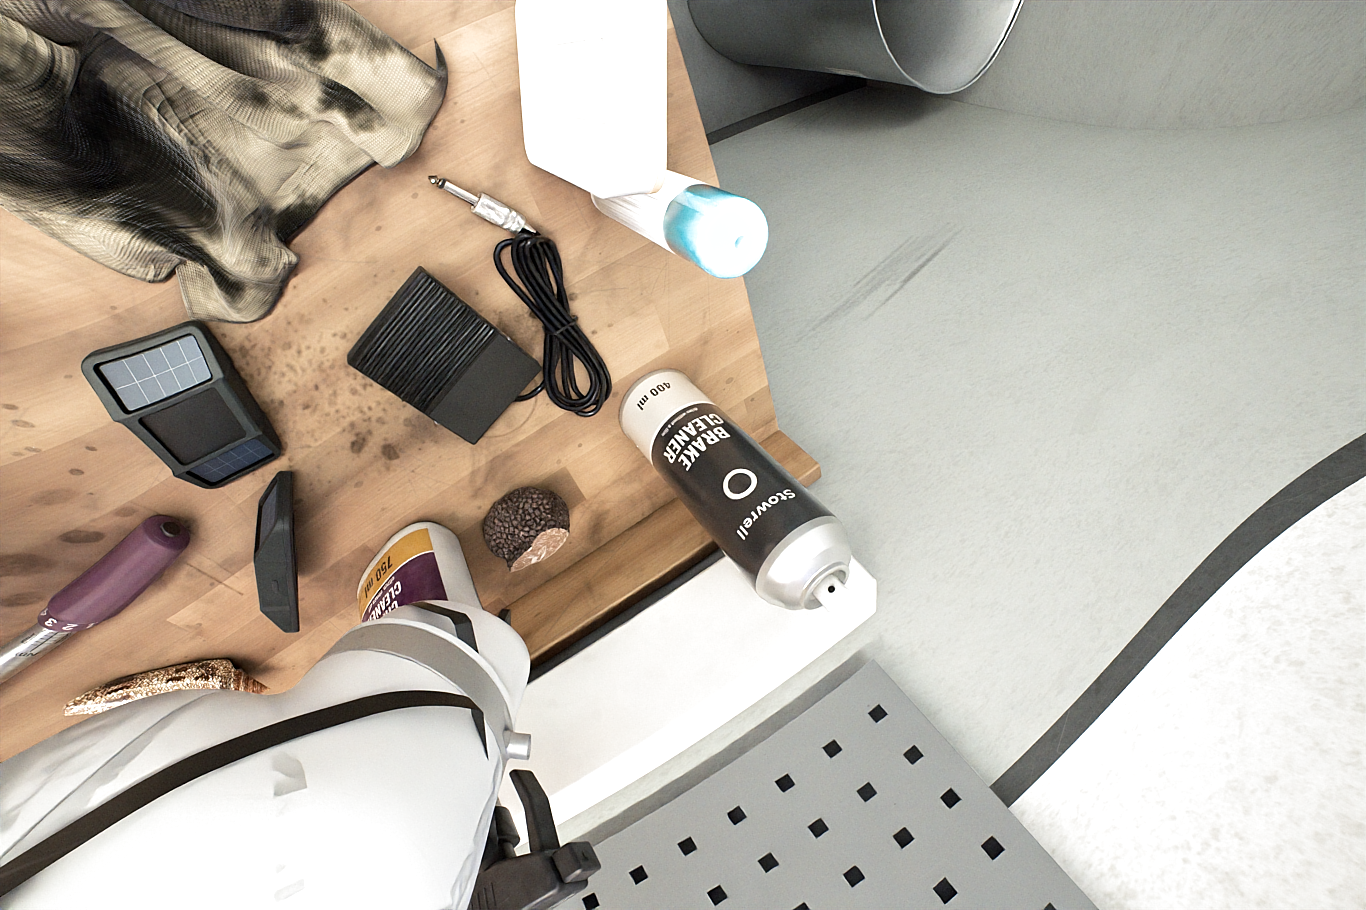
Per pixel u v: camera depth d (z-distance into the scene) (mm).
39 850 94
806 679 396
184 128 202
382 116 235
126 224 204
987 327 580
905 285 666
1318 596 318
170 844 93
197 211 223
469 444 384
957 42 878
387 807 107
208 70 189
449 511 404
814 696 386
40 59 177
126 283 227
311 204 248
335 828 97
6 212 204
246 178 221
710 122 1240
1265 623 314
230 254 227
